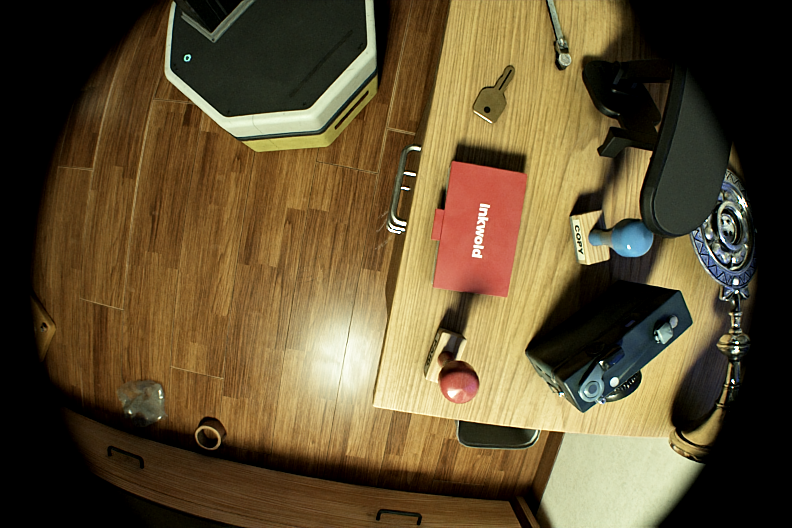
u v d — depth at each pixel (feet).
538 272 0.869
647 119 0.709
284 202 3.211
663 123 0.520
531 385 0.903
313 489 3.251
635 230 0.641
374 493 3.372
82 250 3.166
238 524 2.588
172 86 3.032
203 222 3.198
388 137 3.183
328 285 3.316
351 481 3.564
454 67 0.803
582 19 0.798
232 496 2.890
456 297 0.867
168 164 3.119
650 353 0.684
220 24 2.164
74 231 3.139
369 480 3.571
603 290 0.882
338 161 3.189
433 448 3.556
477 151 0.828
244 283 3.280
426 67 3.121
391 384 0.886
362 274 3.317
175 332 3.305
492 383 0.897
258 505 2.866
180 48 2.225
